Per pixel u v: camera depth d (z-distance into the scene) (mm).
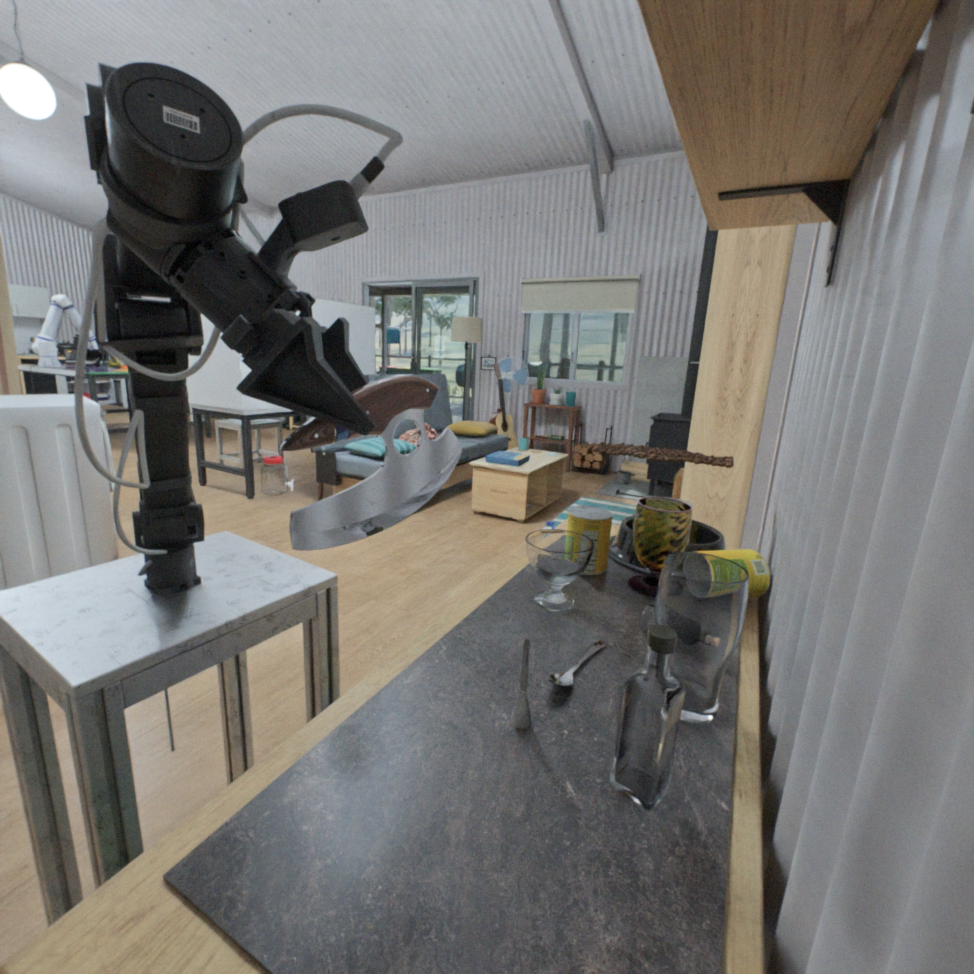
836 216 607
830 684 341
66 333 9035
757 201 681
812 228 1941
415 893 334
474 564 2836
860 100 420
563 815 396
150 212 278
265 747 1467
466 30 3659
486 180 5533
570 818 393
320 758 441
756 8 318
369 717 493
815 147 510
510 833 379
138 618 613
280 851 357
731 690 559
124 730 534
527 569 860
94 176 6962
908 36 338
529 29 3569
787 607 558
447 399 5117
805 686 418
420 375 4741
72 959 292
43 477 2184
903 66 371
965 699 177
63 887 758
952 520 183
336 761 438
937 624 188
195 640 584
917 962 150
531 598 755
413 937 308
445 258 5965
